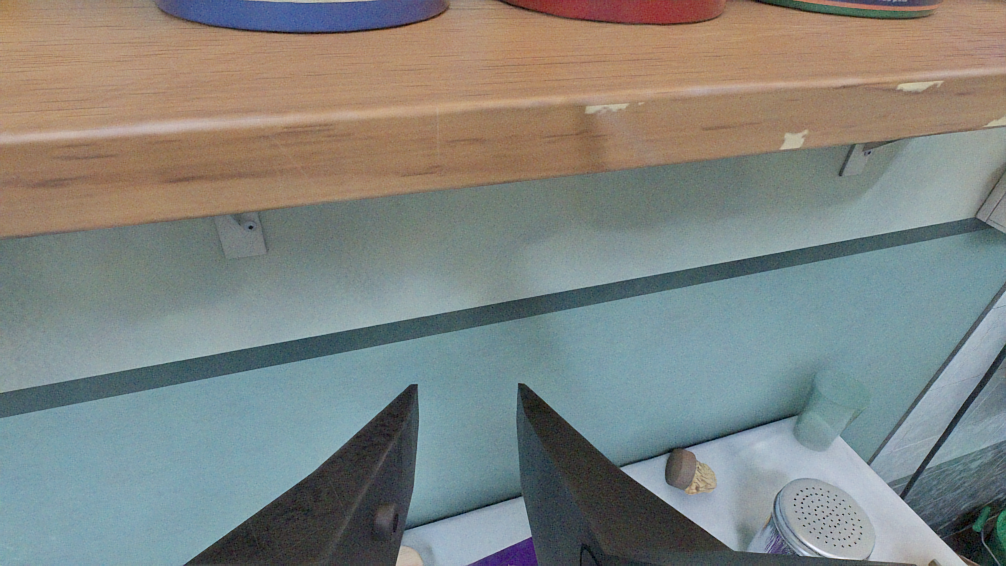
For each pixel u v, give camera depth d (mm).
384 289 368
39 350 312
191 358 349
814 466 616
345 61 115
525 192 360
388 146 100
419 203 338
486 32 141
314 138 95
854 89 130
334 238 333
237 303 337
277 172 96
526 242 385
